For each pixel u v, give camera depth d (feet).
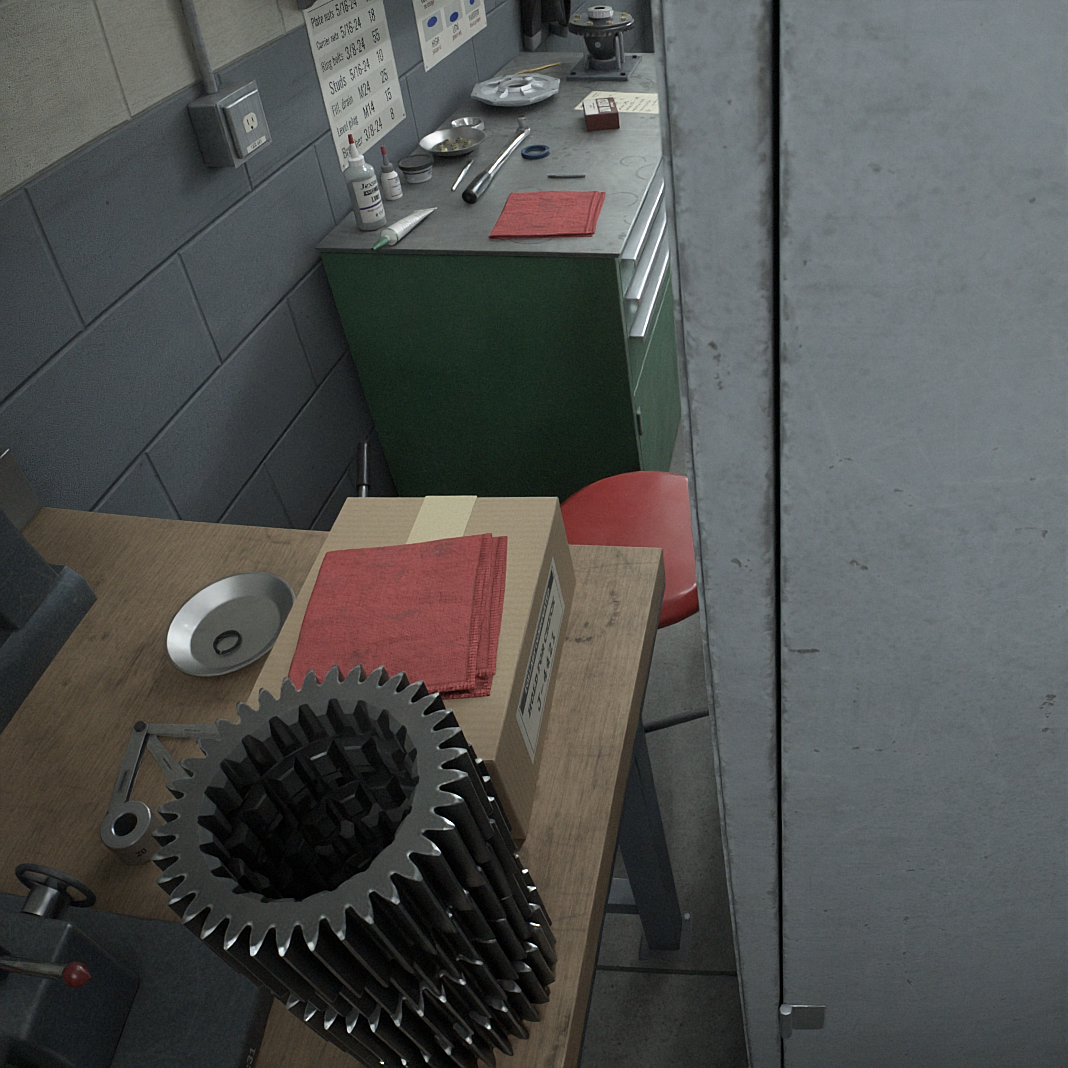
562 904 1.915
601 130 6.509
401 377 5.410
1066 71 0.578
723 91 0.587
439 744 1.373
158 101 3.597
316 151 4.953
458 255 4.936
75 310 3.158
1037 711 0.979
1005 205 0.632
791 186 0.625
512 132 6.445
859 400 0.729
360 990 1.188
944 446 0.756
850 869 1.203
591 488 4.841
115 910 1.752
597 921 1.960
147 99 3.525
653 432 6.273
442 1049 1.512
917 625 0.889
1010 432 0.748
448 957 1.355
